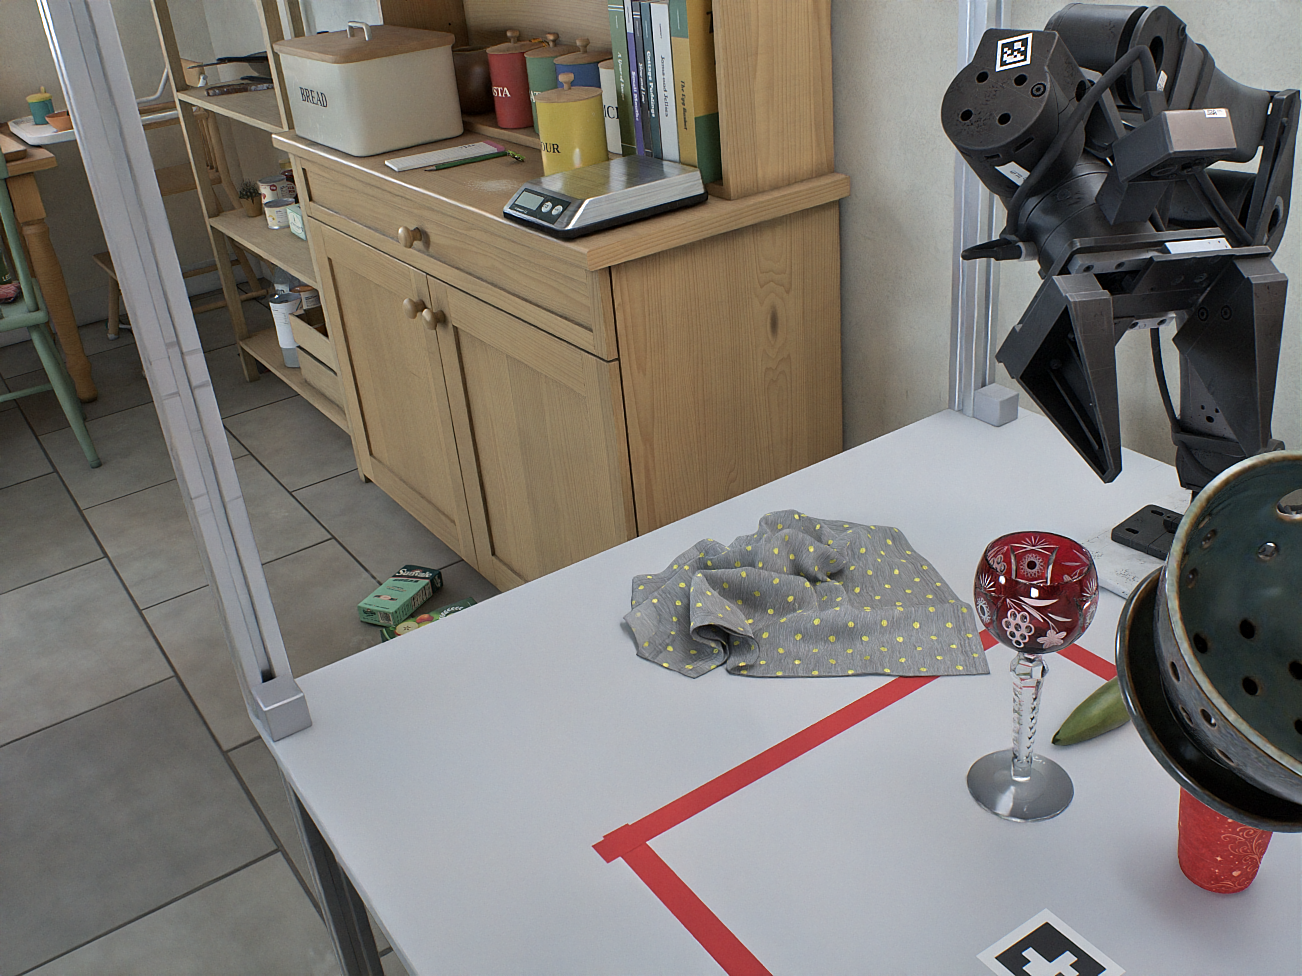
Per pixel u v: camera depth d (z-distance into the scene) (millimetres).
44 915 1844
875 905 825
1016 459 1373
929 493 1321
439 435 2377
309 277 2891
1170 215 901
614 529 1873
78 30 810
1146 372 1520
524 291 1874
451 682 1092
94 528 2972
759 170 1759
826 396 1988
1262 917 785
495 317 1975
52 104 3755
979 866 848
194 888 1871
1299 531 619
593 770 972
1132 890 816
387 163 2149
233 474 974
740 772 955
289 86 2406
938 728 981
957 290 1425
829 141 1817
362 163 2190
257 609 1028
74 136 3515
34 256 3483
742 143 1725
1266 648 628
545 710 1045
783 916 824
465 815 938
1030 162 640
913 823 890
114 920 1824
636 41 1775
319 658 2395
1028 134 622
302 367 3294
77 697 2345
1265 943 767
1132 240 637
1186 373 1009
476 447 2255
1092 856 846
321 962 1723
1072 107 650
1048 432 1425
